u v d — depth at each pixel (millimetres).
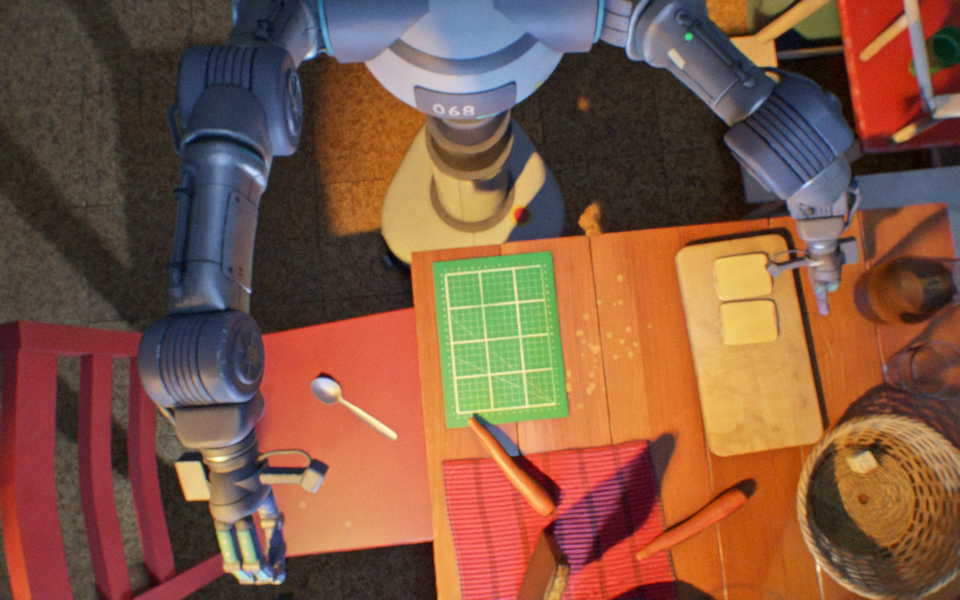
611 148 1832
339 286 1797
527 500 982
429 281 1038
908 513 990
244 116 507
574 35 731
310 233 1813
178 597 1069
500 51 723
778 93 620
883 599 917
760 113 626
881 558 979
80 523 1736
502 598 984
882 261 1035
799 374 1002
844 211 809
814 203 689
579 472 1002
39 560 830
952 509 958
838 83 1846
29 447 845
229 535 488
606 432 1011
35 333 857
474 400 1015
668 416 1013
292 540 1284
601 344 1027
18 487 820
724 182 1819
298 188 1827
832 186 669
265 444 1304
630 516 994
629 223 1809
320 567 1719
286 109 549
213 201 481
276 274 1802
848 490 995
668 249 1040
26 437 841
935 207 1044
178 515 1736
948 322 1024
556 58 774
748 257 1015
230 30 1878
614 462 1003
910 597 915
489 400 1015
